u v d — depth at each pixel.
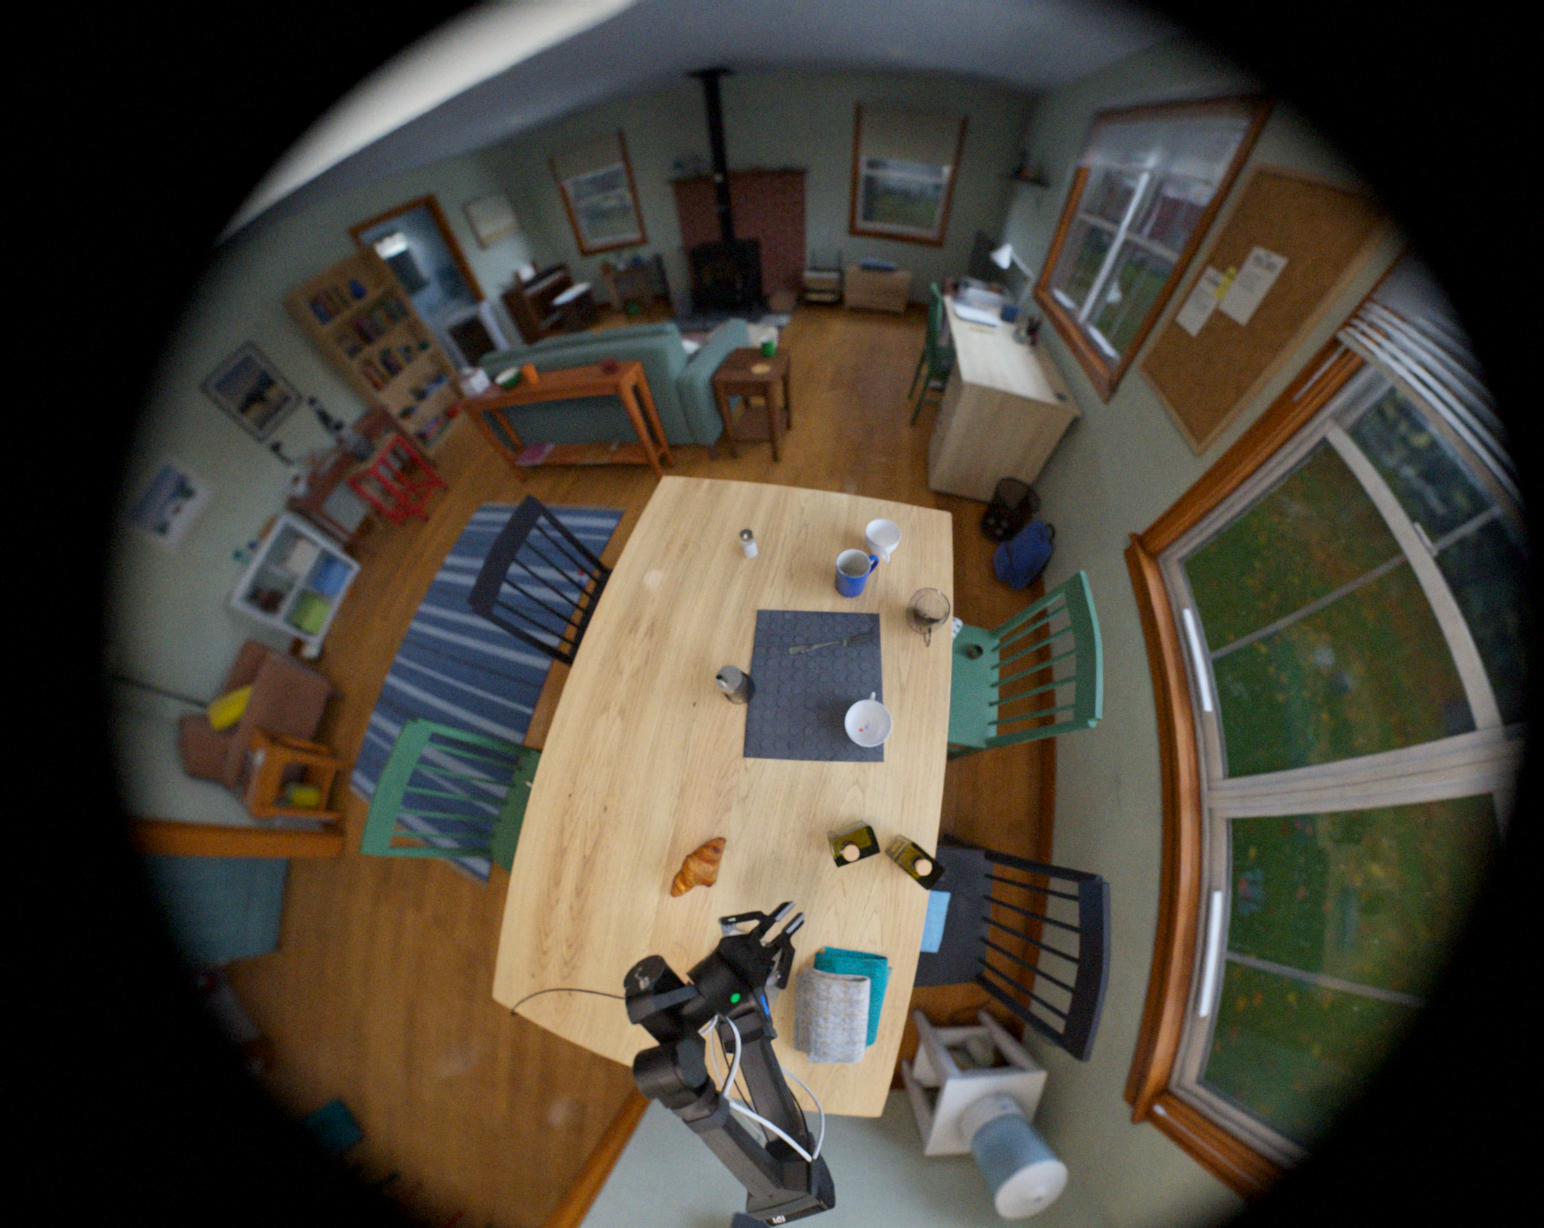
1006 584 1.771
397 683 1.468
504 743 0.869
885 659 0.801
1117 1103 0.399
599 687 0.763
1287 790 0.417
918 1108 0.649
